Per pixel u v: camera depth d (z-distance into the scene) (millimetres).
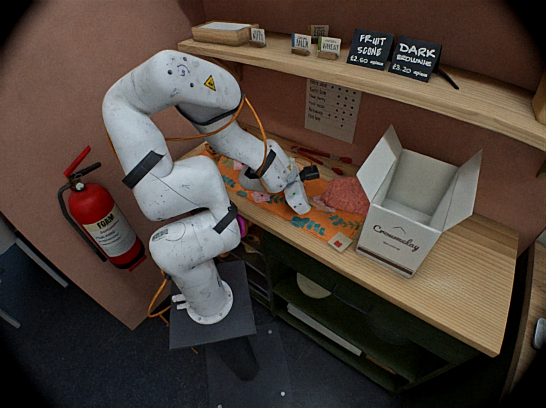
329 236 815
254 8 906
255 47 792
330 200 887
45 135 774
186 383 1295
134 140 419
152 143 435
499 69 586
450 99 516
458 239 781
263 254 1107
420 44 564
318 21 804
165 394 1257
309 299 1228
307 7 796
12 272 1772
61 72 738
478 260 725
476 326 598
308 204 821
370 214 646
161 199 450
